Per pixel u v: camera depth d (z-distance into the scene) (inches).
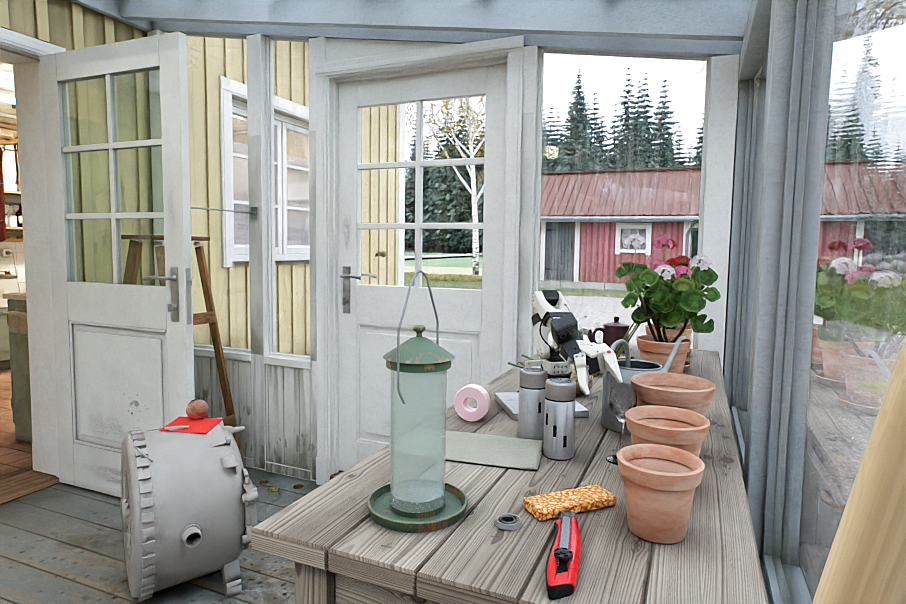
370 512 27.67
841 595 9.94
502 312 91.67
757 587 22.54
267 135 109.65
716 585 22.61
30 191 107.53
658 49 79.77
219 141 138.73
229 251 142.30
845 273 671.74
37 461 112.57
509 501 29.86
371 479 32.43
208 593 73.98
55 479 108.64
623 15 74.77
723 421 44.53
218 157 138.69
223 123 138.69
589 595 21.80
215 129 137.42
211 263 137.51
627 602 21.41
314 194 104.81
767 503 39.86
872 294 534.55
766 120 40.02
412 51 94.22
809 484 111.52
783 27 37.93
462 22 83.75
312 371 107.86
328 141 102.59
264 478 110.61
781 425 39.42
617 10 75.03
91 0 106.60
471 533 26.43
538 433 38.83
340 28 100.15
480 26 82.69
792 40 37.78
